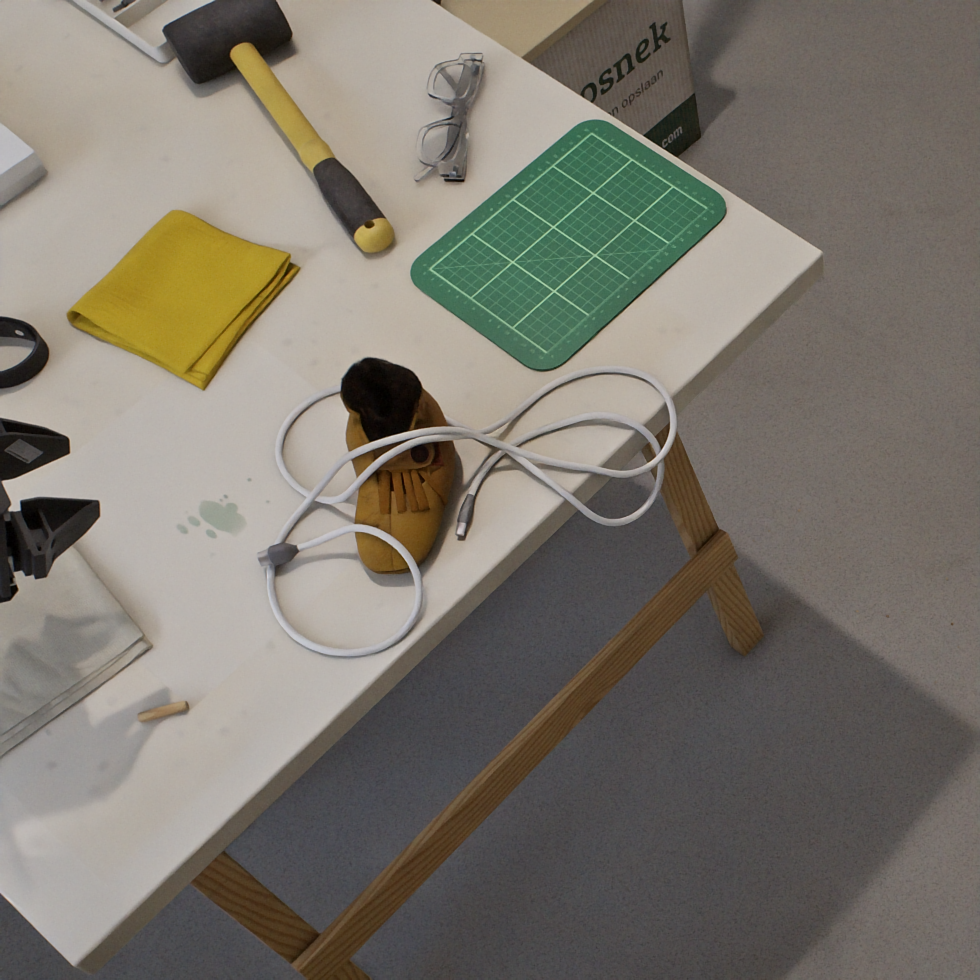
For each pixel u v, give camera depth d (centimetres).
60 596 117.6
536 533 121.6
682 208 135.4
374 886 160.5
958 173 234.8
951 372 217.7
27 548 98.6
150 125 140.5
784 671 196.4
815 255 133.3
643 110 222.5
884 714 193.6
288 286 131.9
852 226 230.0
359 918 159.9
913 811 187.7
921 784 189.3
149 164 138.3
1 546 98.0
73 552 119.1
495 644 198.2
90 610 117.0
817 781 189.5
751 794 188.8
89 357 128.5
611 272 132.1
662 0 211.3
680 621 199.7
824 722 193.1
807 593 201.5
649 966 179.0
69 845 109.0
